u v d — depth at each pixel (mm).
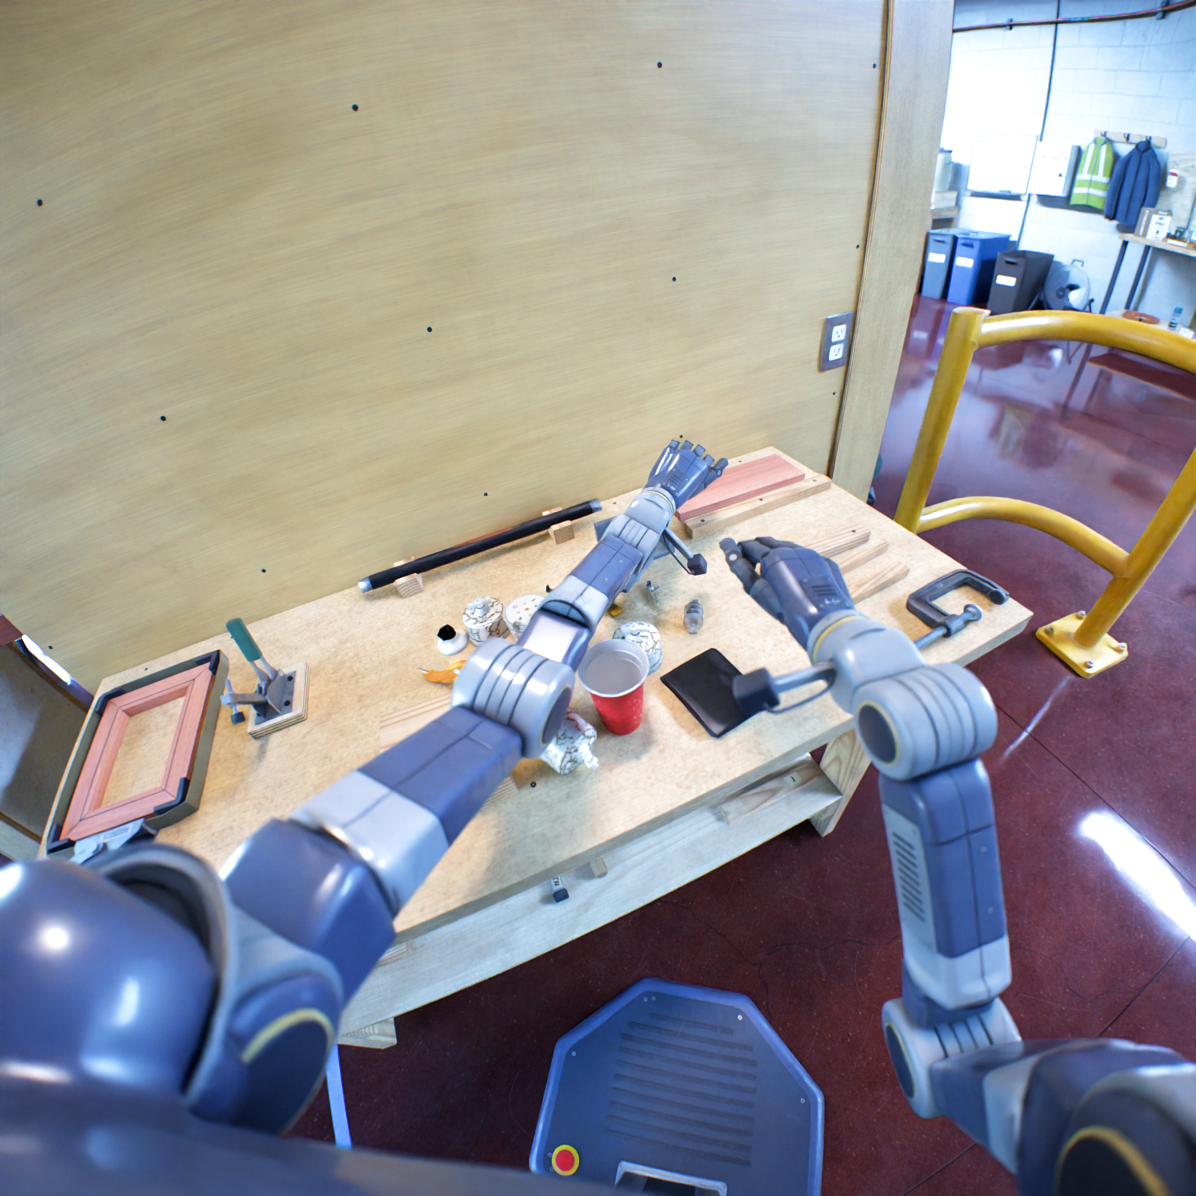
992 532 2078
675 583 780
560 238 684
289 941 199
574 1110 741
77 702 1211
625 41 559
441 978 904
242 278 563
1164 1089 106
